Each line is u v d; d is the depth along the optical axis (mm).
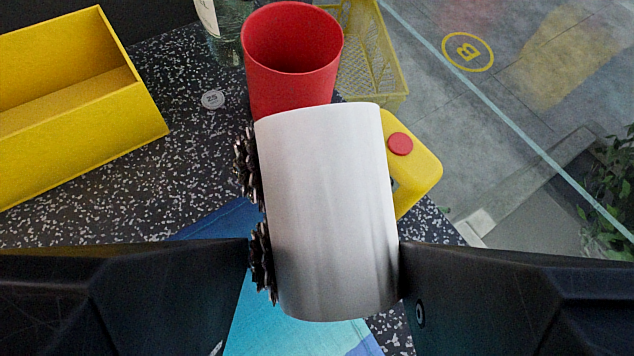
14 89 305
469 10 1884
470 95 1587
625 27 1942
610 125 1577
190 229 282
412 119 1490
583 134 895
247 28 268
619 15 1991
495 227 801
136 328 52
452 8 1879
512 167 1419
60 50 302
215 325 92
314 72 246
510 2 1954
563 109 1599
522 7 1942
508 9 1921
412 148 224
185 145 320
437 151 1423
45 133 242
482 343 59
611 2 2046
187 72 360
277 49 321
